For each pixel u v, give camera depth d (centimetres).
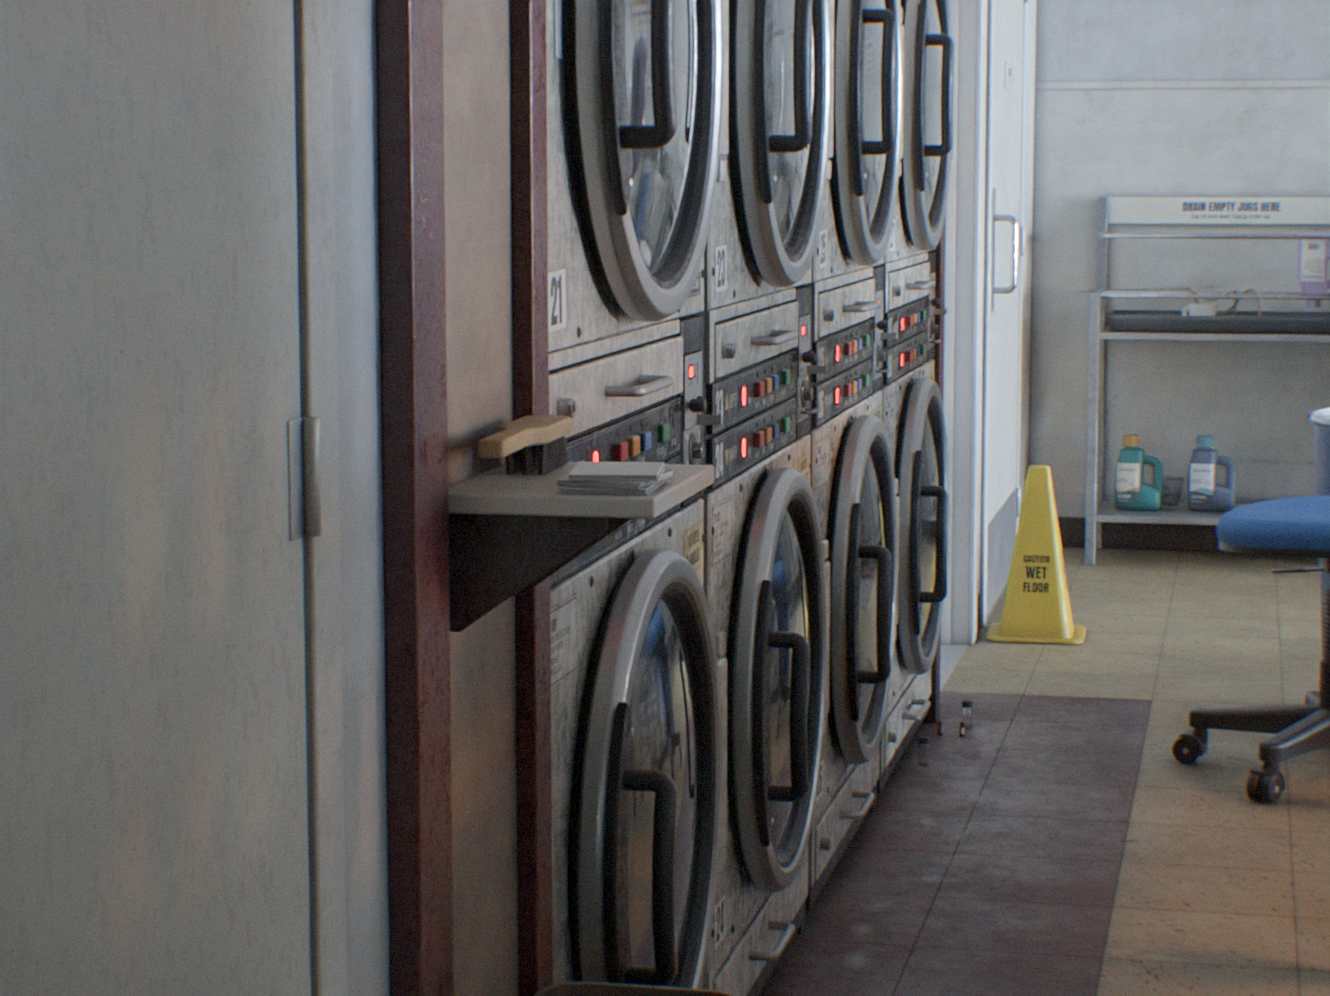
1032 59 863.0
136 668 172.5
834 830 464.8
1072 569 840.9
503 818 259.1
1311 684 654.3
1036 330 884.3
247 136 189.1
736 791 367.4
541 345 260.7
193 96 179.3
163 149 174.6
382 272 221.3
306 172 200.2
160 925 177.4
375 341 221.1
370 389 220.1
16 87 153.6
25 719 156.9
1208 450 855.3
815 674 420.0
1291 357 867.8
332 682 208.6
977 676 665.0
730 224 359.8
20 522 155.6
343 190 212.3
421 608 225.4
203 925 184.8
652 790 281.8
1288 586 806.6
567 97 274.8
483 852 252.5
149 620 174.3
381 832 226.0
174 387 177.4
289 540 199.5
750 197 360.8
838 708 454.5
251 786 193.1
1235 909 456.5
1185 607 768.4
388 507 223.8
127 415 170.0
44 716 159.4
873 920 450.1
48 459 159.0
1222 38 860.0
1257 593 793.4
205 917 185.2
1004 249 771.6
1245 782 550.5
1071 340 882.2
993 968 423.1
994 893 466.7
